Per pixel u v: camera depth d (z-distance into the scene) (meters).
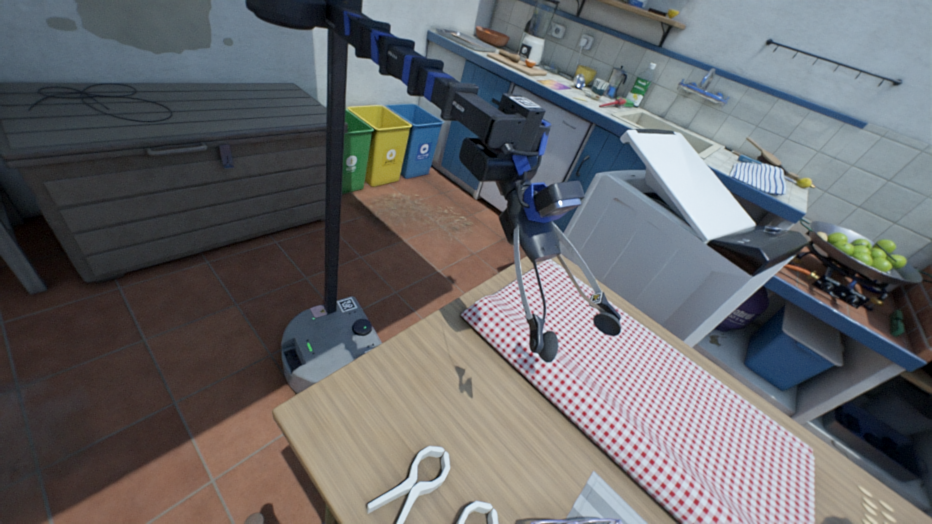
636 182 1.461
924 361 1.346
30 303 1.257
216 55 1.655
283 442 1.137
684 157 1.378
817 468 0.693
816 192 1.845
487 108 0.430
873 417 1.755
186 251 1.528
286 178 1.661
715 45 1.926
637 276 1.343
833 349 1.698
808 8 1.665
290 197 1.738
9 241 1.155
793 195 1.600
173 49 1.536
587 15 2.291
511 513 0.498
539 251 0.484
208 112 1.436
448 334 0.705
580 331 0.796
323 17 0.660
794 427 0.759
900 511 0.669
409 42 0.551
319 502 1.046
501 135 0.420
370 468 0.494
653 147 1.303
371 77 2.296
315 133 1.620
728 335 2.074
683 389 0.746
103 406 1.085
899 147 1.614
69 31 1.305
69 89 1.300
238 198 1.553
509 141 0.435
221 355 1.294
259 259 1.678
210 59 1.648
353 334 1.319
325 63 2.034
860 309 1.539
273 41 1.786
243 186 1.537
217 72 1.697
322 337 1.276
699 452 0.640
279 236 1.827
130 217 1.302
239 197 1.553
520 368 0.667
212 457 1.060
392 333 1.559
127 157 1.196
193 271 1.533
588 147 1.934
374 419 0.546
